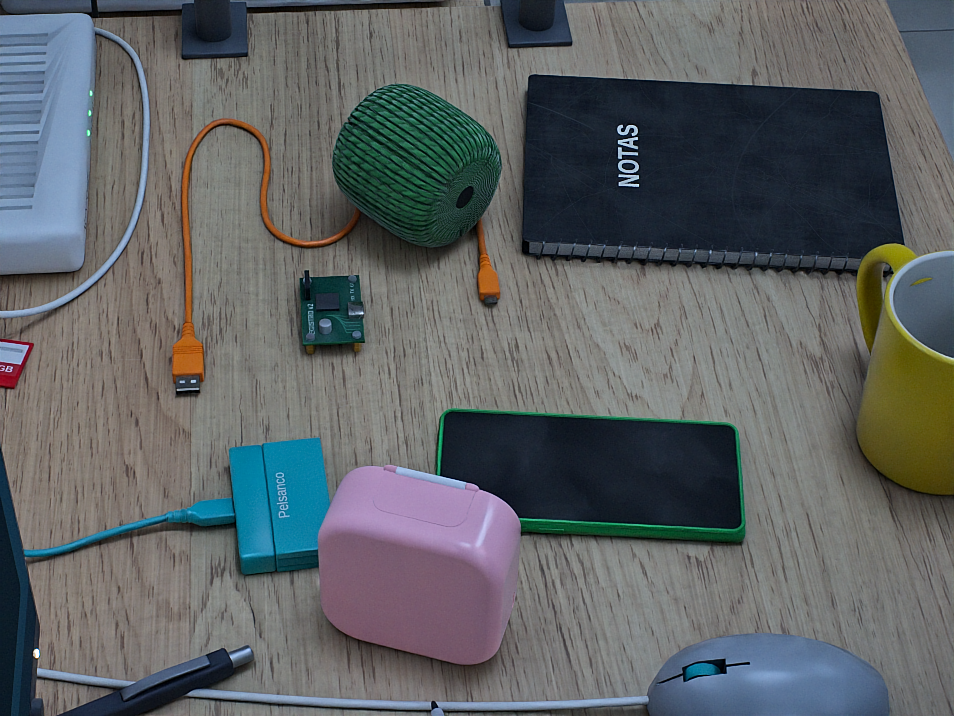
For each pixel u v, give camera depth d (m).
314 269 1.048
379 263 1.053
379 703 0.850
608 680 0.867
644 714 0.855
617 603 0.897
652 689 0.846
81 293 1.029
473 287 1.043
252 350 1.004
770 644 0.840
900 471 0.943
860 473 0.958
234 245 1.060
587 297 1.040
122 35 1.190
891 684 0.870
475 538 0.814
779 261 1.057
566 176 1.091
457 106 1.152
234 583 0.898
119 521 0.921
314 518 0.909
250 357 1.000
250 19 1.206
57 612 0.883
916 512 0.942
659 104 1.140
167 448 0.955
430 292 1.039
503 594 0.828
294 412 0.974
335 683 0.861
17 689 0.667
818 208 1.079
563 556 0.915
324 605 0.862
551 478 0.937
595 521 0.919
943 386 0.892
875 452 0.950
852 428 0.979
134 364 0.994
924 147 1.139
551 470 0.940
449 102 1.154
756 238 1.060
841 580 0.911
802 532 0.930
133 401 0.976
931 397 0.900
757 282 1.053
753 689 0.824
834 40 1.210
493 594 0.823
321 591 0.857
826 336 1.025
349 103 1.150
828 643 0.859
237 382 0.988
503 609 0.838
